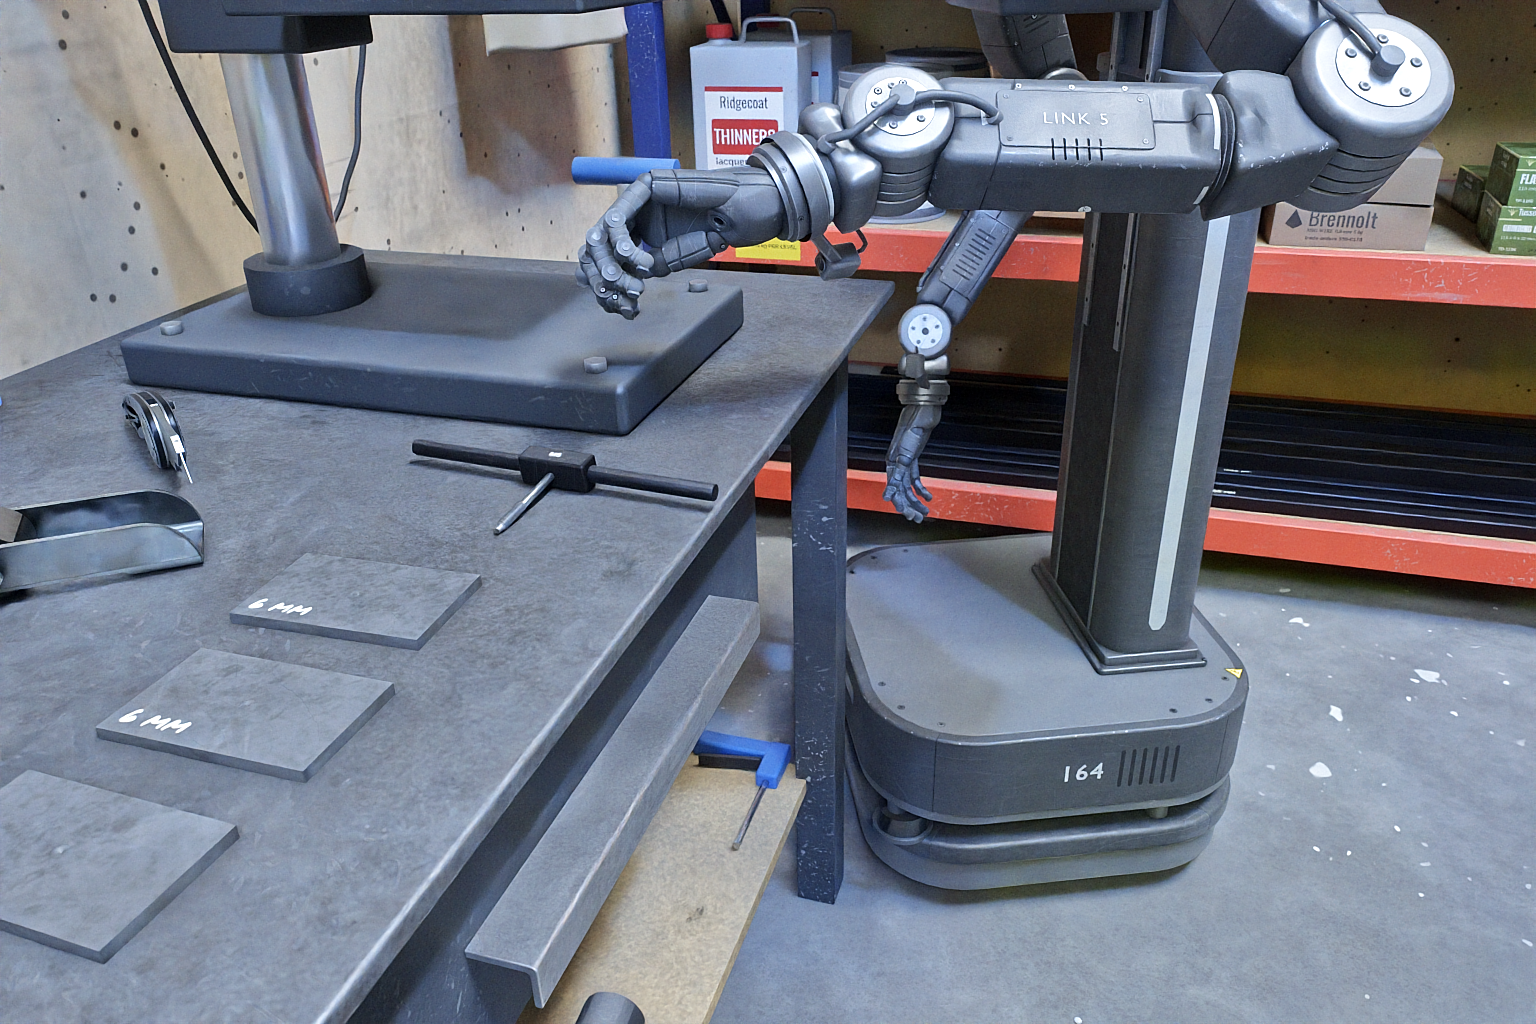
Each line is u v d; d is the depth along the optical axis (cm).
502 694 48.7
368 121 128.2
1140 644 129.1
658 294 89.6
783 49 177.7
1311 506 181.8
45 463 71.9
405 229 137.0
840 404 105.7
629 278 65.3
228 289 111.2
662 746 59.8
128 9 96.8
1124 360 118.5
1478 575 175.4
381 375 76.7
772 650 179.8
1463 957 123.8
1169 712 122.9
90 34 93.6
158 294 103.3
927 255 179.2
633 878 112.9
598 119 181.7
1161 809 127.9
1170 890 133.4
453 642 52.4
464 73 144.9
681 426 74.7
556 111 168.5
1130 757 122.0
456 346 79.4
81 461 72.0
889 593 146.2
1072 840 126.4
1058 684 127.9
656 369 76.3
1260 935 127.1
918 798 124.5
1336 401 226.5
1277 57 73.1
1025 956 125.4
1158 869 131.0
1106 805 125.1
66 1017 34.6
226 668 49.9
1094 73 194.1
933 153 67.6
